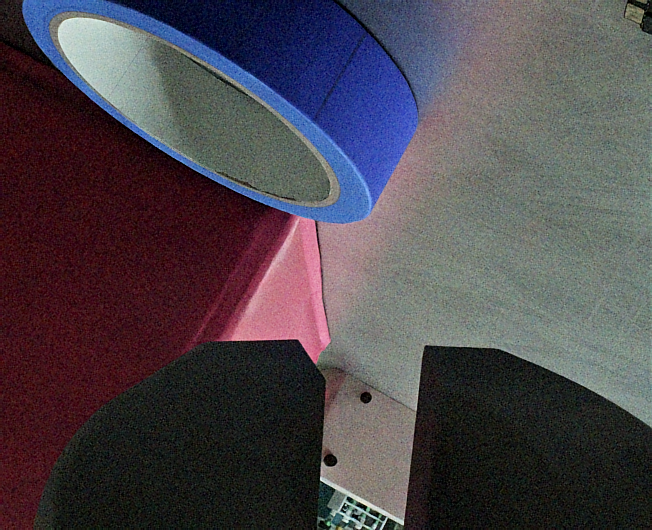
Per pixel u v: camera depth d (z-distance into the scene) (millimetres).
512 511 116
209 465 102
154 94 282
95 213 344
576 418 118
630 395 367
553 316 328
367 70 215
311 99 206
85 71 265
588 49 175
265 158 281
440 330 430
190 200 345
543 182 237
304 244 389
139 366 327
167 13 200
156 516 92
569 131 207
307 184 267
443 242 319
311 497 131
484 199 267
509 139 226
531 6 172
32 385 325
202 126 286
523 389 131
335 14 208
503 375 137
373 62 215
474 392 128
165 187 347
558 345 356
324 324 543
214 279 336
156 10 200
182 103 285
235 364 138
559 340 350
